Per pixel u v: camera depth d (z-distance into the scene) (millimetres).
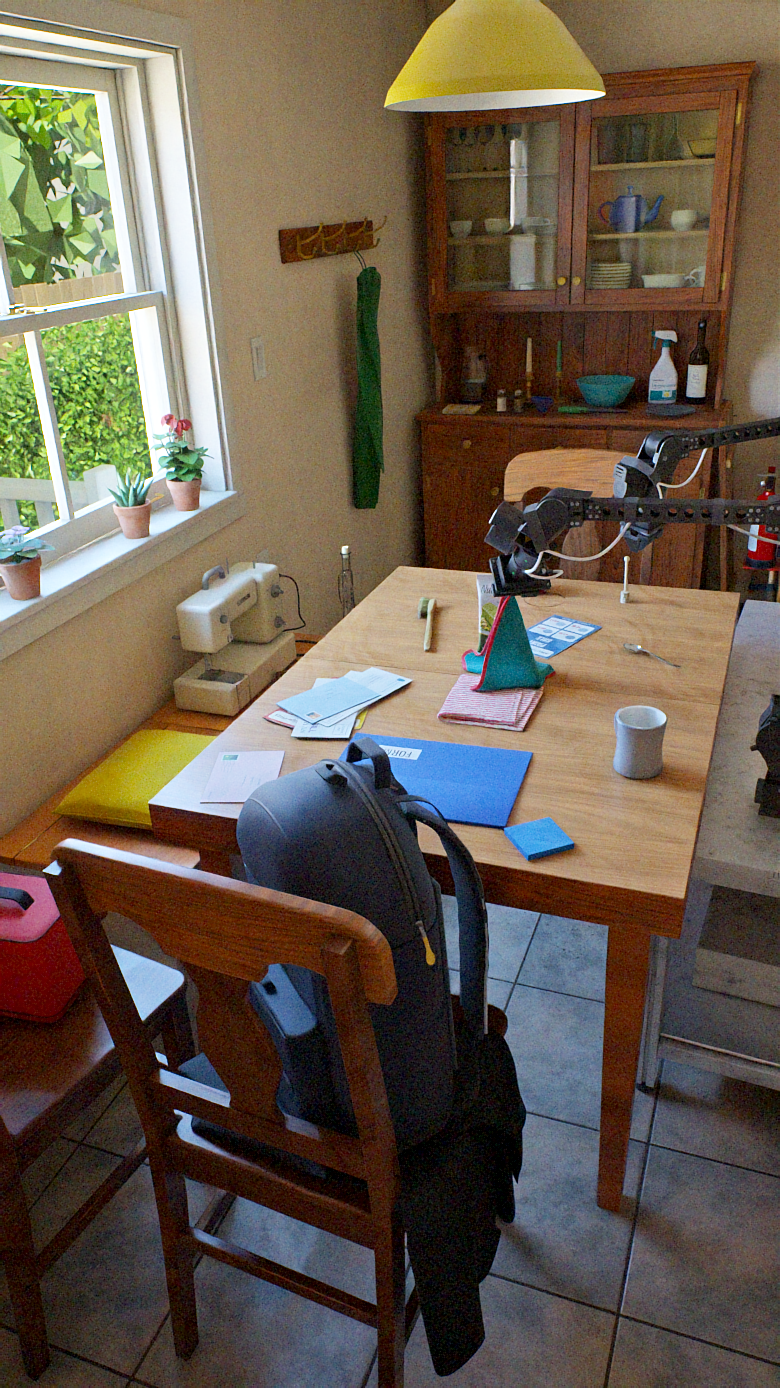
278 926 1036
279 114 2826
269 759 1753
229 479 2799
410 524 4265
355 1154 1232
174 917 1101
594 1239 1732
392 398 3896
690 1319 1601
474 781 1650
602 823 1533
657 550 3892
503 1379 1534
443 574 2565
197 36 2416
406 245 3840
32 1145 1470
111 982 1248
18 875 1687
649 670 2004
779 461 4001
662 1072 2052
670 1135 1914
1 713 2067
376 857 1181
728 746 2045
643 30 3536
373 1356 1576
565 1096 2008
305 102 2959
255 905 1028
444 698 1937
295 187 2965
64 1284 1704
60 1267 1732
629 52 3579
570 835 1509
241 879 1767
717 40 3473
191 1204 1830
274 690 2005
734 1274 1664
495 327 4147
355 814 1199
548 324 4068
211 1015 1200
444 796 1612
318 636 2991
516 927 2476
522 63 1407
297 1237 1762
